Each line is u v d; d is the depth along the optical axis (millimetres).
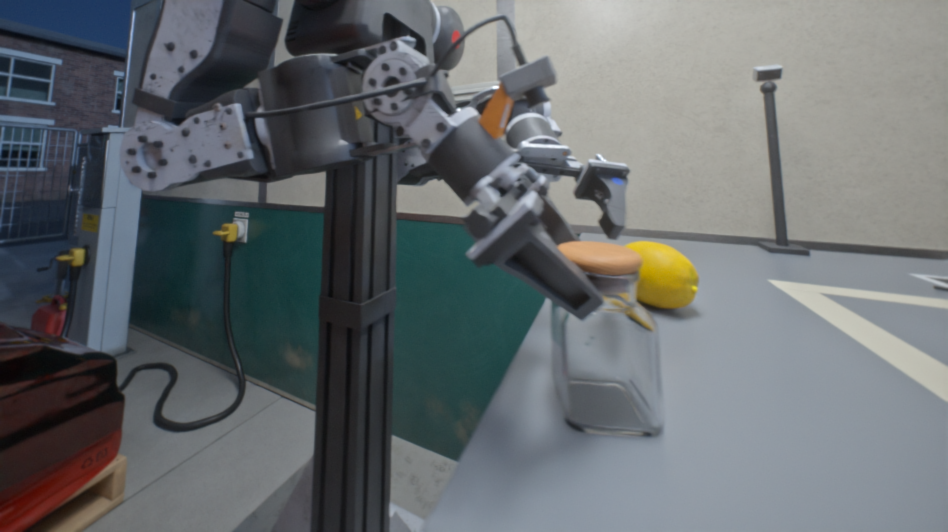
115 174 1712
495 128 241
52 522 877
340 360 356
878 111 713
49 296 2439
